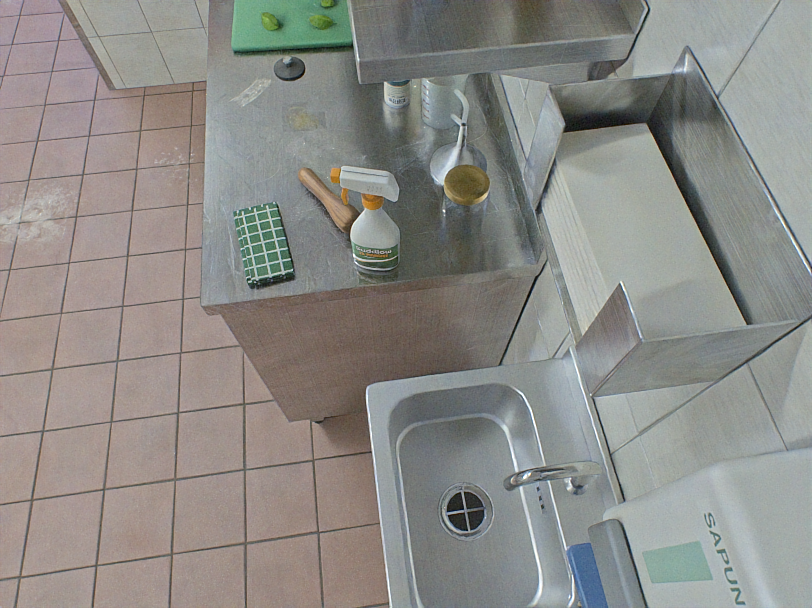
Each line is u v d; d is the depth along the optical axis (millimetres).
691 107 519
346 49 1251
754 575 328
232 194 1062
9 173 2209
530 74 708
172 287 1976
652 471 695
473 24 606
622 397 754
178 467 1690
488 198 1061
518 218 1040
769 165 440
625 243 511
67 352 1860
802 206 412
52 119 2345
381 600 1528
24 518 1621
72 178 2199
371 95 1185
